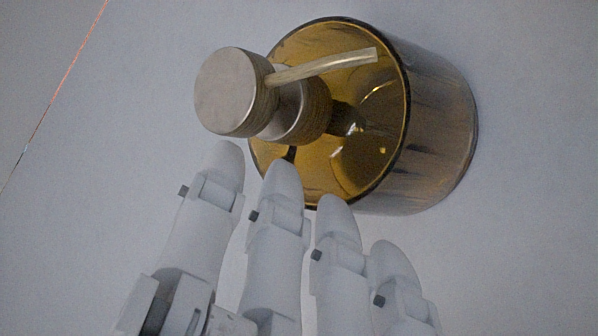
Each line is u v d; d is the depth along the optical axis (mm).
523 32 258
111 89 472
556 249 245
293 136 197
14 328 564
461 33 277
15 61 477
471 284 269
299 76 163
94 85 489
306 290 332
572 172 243
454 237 275
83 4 471
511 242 258
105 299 464
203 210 117
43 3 449
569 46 245
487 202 265
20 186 569
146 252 432
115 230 459
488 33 269
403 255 155
